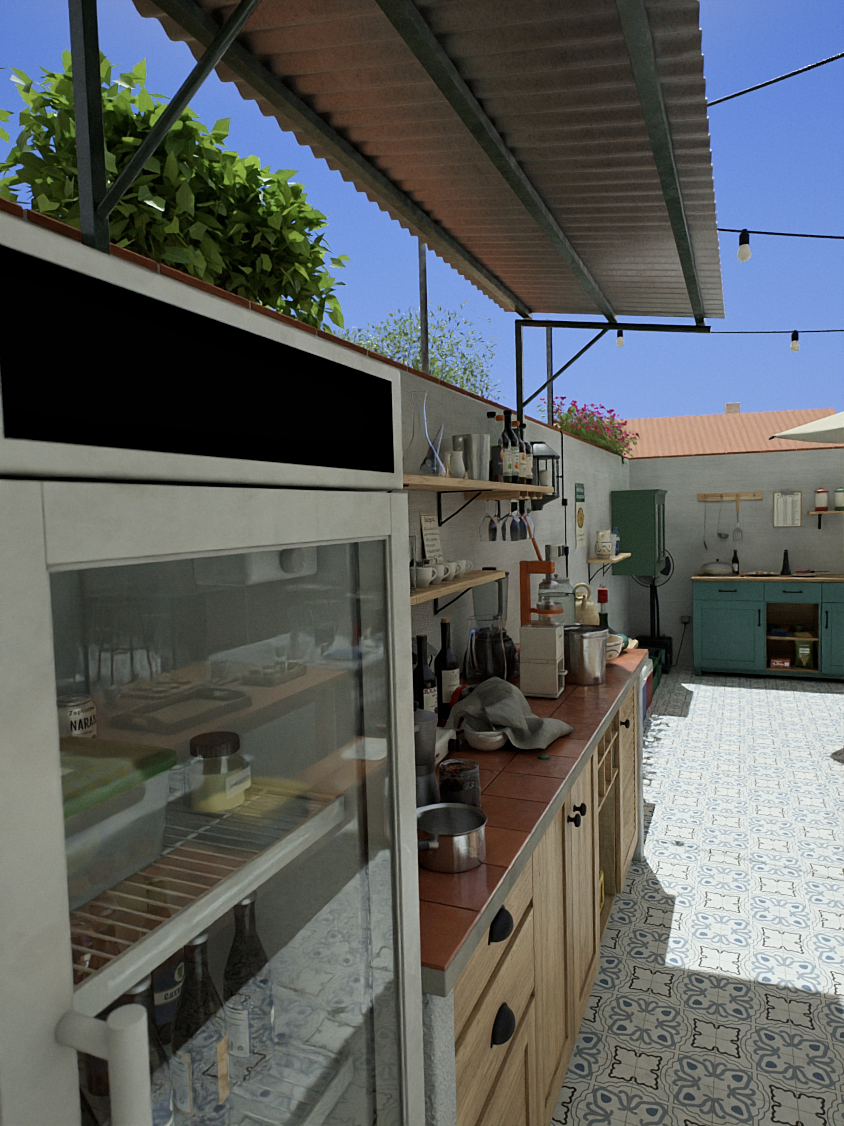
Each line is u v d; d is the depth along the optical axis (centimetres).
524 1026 153.1
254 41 141.9
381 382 86.7
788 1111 188.2
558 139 165.9
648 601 722.3
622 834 279.5
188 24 131.1
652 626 700.9
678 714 548.5
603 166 177.0
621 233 220.7
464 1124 119.8
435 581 217.4
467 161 183.0
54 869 45.0
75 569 47.0
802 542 665.7
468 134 168.3
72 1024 44.9
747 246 250.1
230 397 61.0
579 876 209.1
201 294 57.9
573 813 197.8
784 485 668.3
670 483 706.8
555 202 204.1
